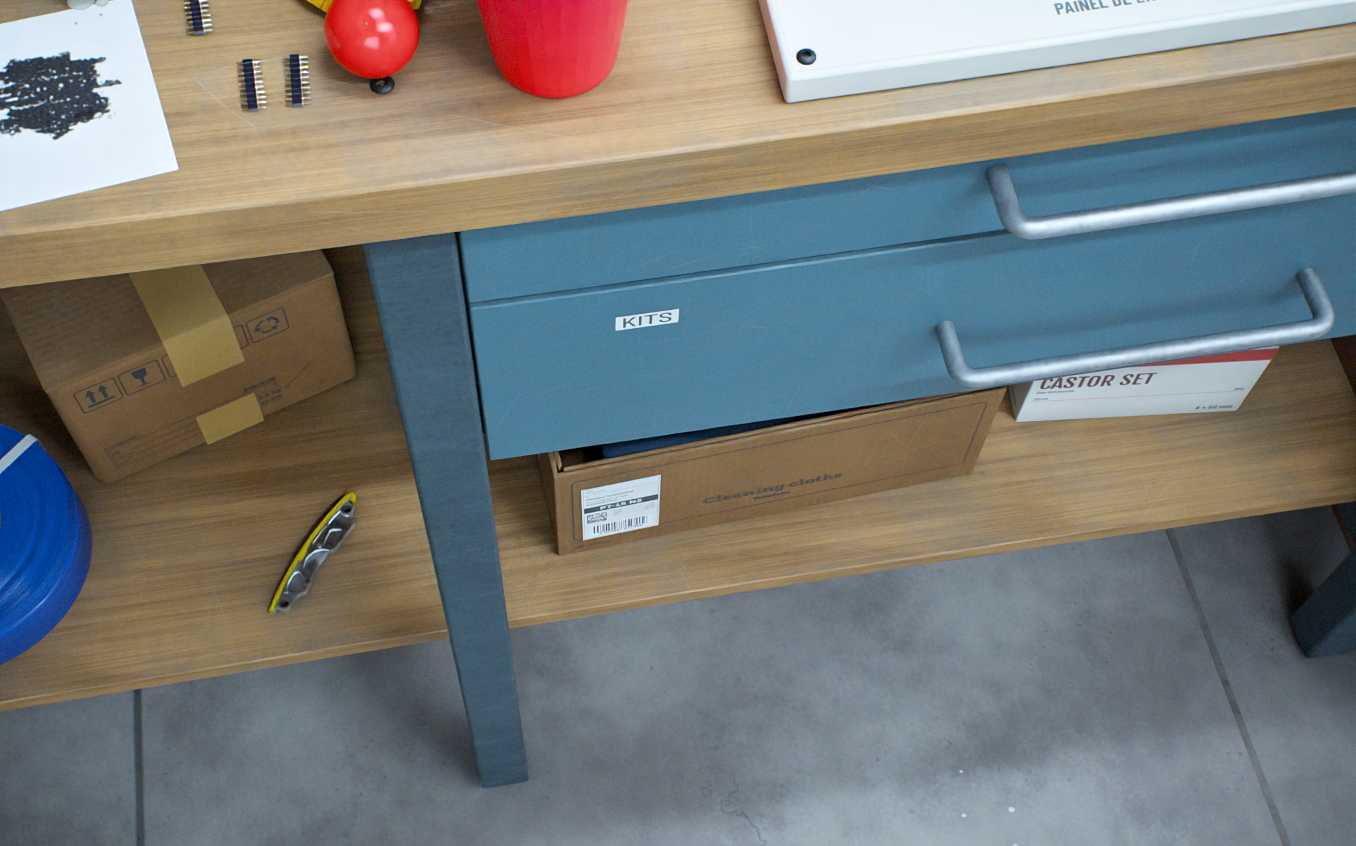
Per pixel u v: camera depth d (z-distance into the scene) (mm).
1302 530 1596
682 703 1505
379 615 1327
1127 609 1555
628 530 1337
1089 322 922
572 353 856
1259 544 1589
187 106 677
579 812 1457
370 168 665
